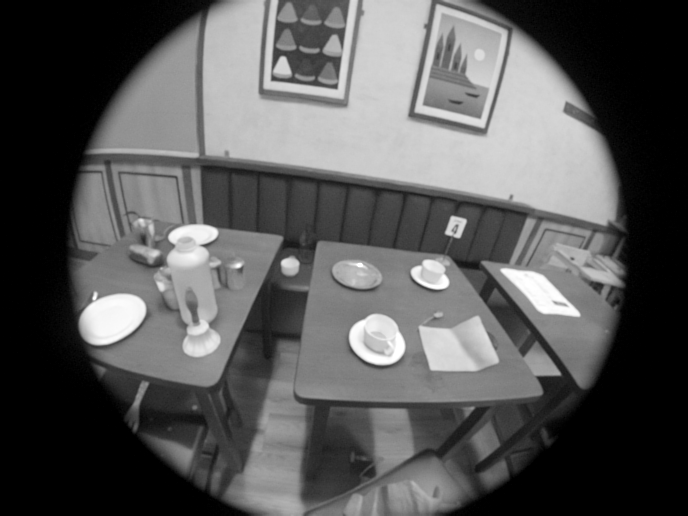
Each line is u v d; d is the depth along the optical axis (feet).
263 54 3.821
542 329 2.462
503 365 1.978
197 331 1.633
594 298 3.220
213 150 4.639
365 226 5.144
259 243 3.203
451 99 4.254
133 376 1.453
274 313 4.432
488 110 4.335
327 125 4.498
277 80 4.060
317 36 3.741
